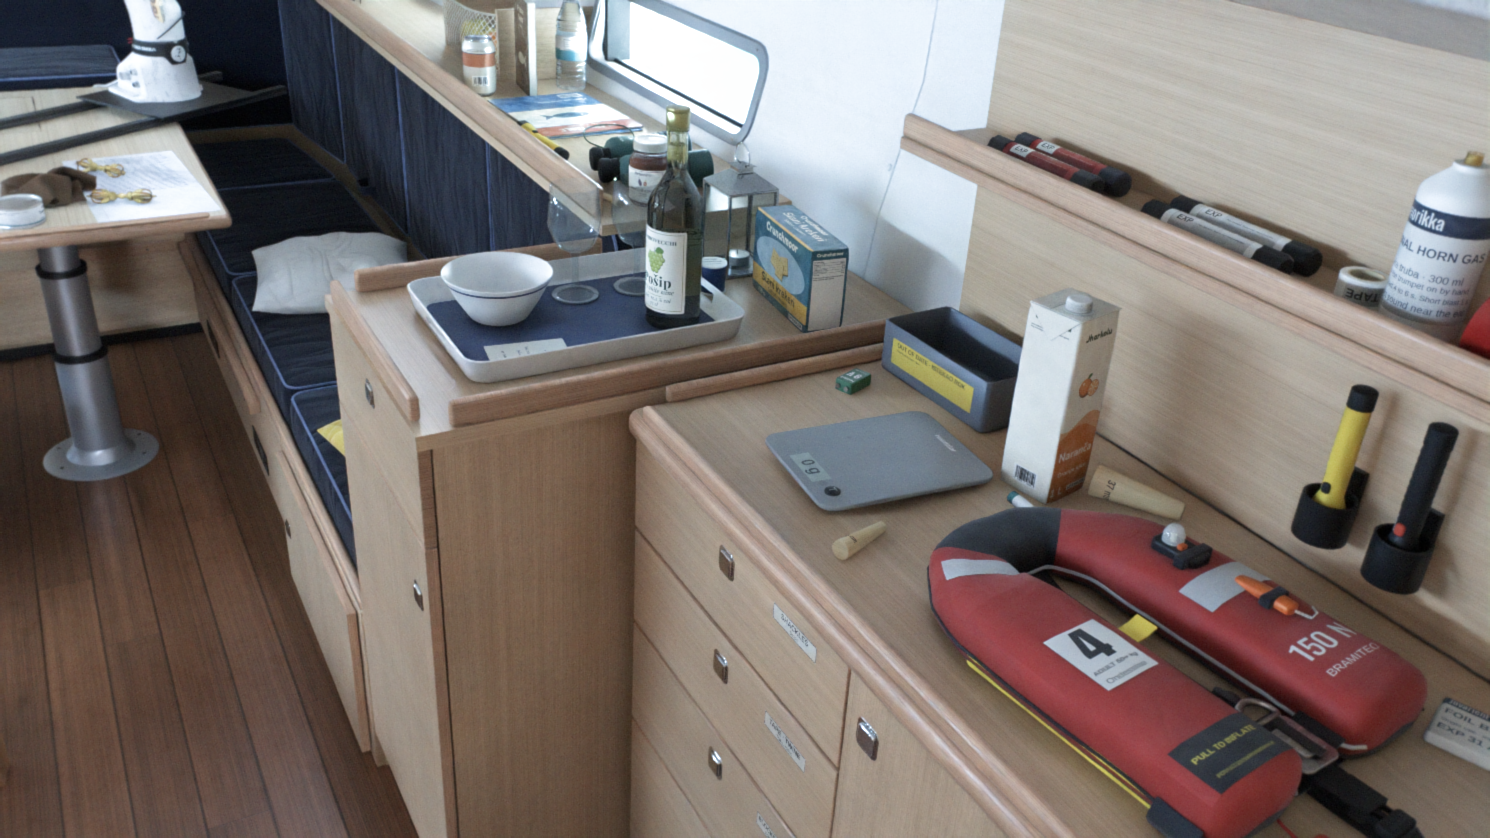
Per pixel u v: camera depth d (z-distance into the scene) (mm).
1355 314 1050
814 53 2076
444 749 1681
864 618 1183
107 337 3573
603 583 1689
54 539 2747
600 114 2488
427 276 1824
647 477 1545
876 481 1372
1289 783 952
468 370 1553
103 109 3071
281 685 2374
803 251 1711
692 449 1403
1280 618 1114
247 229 3239
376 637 1962
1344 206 1192
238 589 2626
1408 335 1013
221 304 3029
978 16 1728
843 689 1207
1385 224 1159
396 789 2159
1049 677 1036
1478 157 1015
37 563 2668
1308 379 1263
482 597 1599
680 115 1599
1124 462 1479
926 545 1299
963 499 1384
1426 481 1126
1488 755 1047
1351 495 1232
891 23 1897
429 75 2620
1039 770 1019
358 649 2104
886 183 1902
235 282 2958
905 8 1863
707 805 1575
